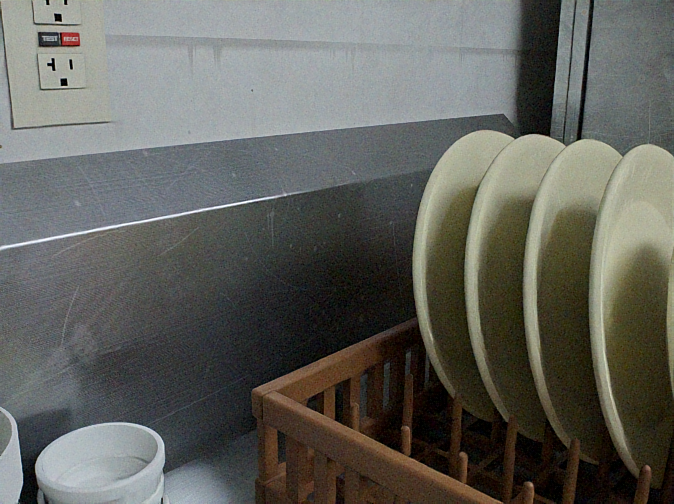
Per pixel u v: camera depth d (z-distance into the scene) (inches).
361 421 21.96
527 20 35.85
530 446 22.65
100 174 18.88
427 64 30.09
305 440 16.88
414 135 29.35
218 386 21.98
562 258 19.94
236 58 22.33
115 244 18.19
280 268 23.02
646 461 18.09
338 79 26.09
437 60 30.59
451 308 21.70
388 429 22.66
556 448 22.10
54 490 14.98
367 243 26.27
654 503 19.63
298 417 16.89
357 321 26.78
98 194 18.42
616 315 18.27
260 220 21.92
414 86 29.71
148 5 19.61
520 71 36.34
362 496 16.11
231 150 22.42
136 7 19.35
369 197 25.81
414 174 27.67
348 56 26.25
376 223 26.44
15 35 16.88
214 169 21.44
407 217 27.89
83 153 19.05
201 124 21.83
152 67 20.12
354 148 26.30
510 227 21.28
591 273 16.34
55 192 17.71
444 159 20.97
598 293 16.16
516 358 21.05
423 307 19.66
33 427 17.43
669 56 29.75
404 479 14.71
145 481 15.61
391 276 27.88
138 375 19.57
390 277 27.84
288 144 24.24
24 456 17.40
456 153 21.39
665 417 20.48
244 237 21.55
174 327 20.20
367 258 26.46
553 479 20.45
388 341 21.71
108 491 14.99
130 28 19.34
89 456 17.55
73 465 17.25
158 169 20.16
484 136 22.65
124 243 18.39
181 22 20.53
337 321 25.85
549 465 20.62
